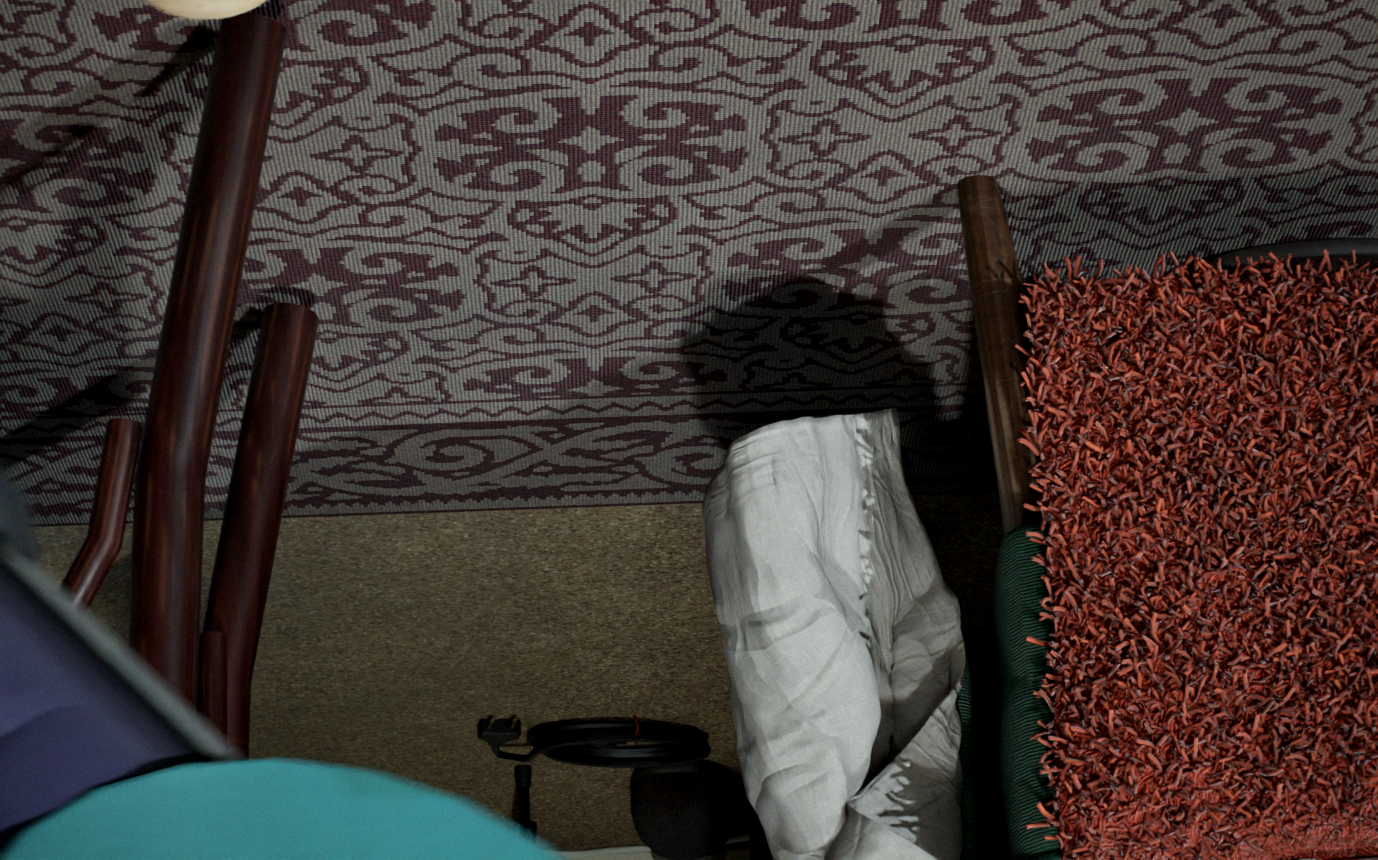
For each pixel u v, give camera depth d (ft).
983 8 5.943
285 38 5.757
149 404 5.565
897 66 6.139
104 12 5.807
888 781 6.444
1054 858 6.113
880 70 6.152
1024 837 6.185
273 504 6.737
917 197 6.672
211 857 0.224
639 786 10.492
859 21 5.970
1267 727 6.066
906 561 6.700
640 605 9.063
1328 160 6.586
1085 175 6.608
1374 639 6.113
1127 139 6.464
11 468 7.844
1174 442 6.252
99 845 0.223
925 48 6.077
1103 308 6.368
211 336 5.574
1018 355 6.488
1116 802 6.069
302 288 6.954
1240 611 6.142
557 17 5.907
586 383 7.511
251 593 6.655
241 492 6.730
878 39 6.037
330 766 0.234
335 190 6.523
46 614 0.246
